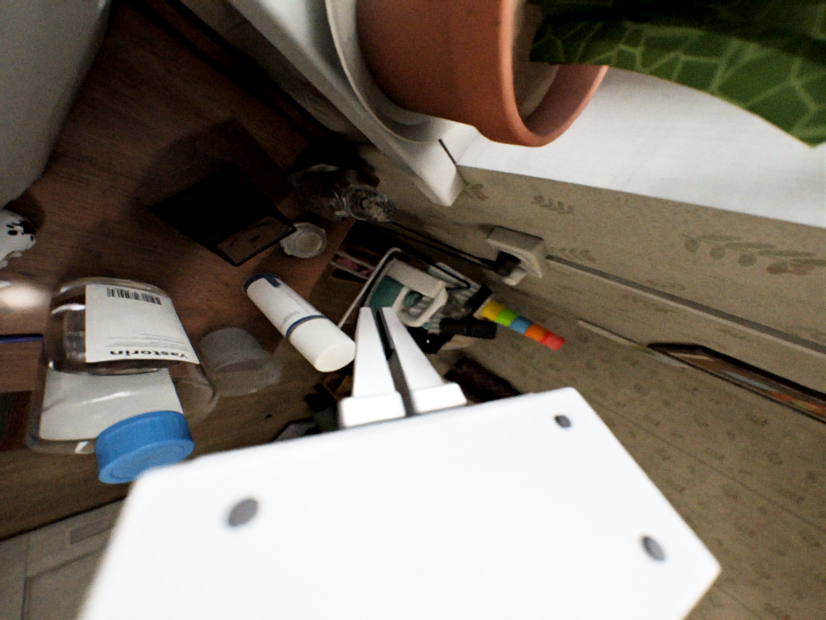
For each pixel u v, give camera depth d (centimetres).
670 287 28.1
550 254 37.9
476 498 5.5
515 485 5.9
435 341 65.6
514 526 5.2
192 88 18.8
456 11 7.8
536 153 19.8
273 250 31.5
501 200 27.0
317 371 187.1
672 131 15.4
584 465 6.8
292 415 200.9
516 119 10.6
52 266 19.6
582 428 7.9
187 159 21.1
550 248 35.2
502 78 8.8
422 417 8.5
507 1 7.0
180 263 25.6
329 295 148.4
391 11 10.1
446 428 6.6
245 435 175.5
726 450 103.3
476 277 149.9
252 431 178.2
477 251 64.4
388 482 5.3
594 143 17.7
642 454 117.2
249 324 35.8
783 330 24.5
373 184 35.2
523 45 10.7
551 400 8.4
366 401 8.2
